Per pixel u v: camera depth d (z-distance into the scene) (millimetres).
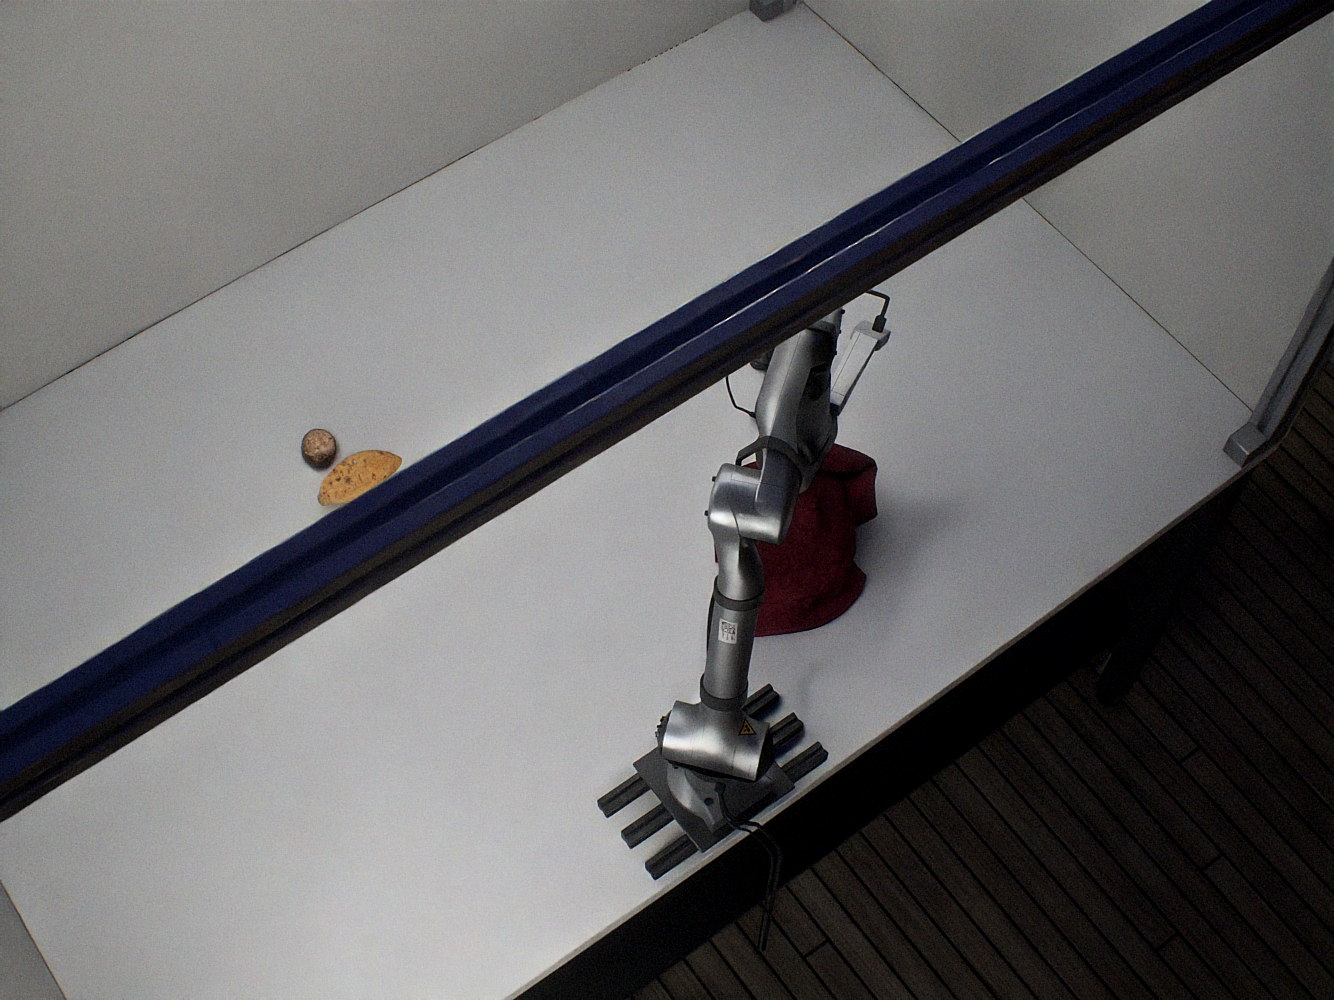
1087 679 2936
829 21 2572
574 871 1891
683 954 2455
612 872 1890
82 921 1856
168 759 1958
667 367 1026
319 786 1942
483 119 2404
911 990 2657
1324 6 1232
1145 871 2755
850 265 1067
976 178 1105
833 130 2464
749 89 2506
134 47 1915
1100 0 2024
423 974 1829
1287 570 3046
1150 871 2755
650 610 2060
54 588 2075
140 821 1918
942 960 2681
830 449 2045
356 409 2211
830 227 1083
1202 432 2193
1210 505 2312
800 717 1987
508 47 2323
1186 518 2380
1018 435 2190
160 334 2276
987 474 2159
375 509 976
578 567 2091
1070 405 2214
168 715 946
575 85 2476
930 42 2378
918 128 2467
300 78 2121
